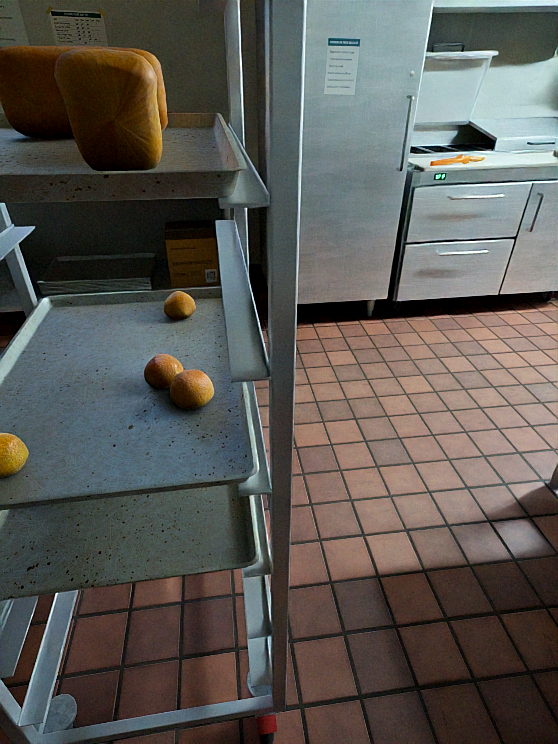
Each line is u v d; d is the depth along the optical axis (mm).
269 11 332
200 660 1242
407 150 2349
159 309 1089
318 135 2253
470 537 1566
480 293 2893
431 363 2501
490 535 1573
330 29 2029
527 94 3018
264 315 3009
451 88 2800
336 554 1509
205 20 2580
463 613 1348
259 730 1014
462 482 1776
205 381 757
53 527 792
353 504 1685
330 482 1773
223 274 771
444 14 2719
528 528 1597
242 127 934
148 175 392
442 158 2656
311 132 2242
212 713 987
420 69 2160
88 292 2720
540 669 1229
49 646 992
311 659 1243
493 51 2655
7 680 1210
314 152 2293
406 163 2384
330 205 2449
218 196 416
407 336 2760
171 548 755
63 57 430
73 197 399
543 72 2961
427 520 1624
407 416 2114
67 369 867
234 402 778
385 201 2478
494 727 1123
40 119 738
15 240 926
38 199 397
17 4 2445
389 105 2224
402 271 2733
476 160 2537
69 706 1028
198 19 2574
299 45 344
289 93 359
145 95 449
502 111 3053
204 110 2814
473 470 1828
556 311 3035
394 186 2440
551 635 1300
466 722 1129
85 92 435
